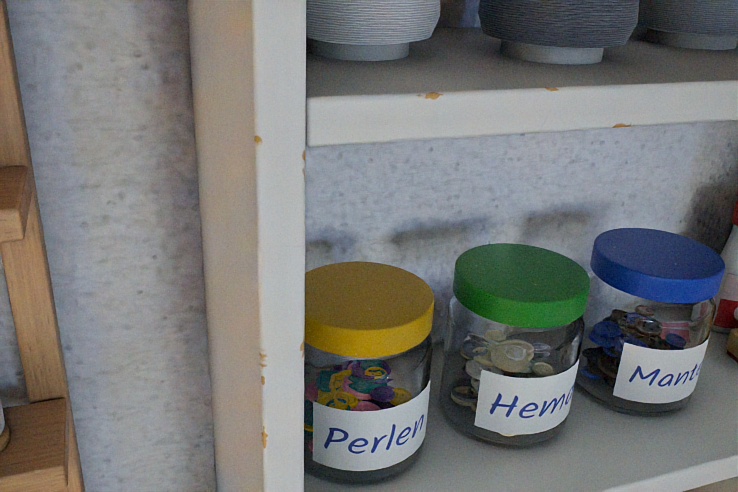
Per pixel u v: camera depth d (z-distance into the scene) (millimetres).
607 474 357
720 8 322
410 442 342
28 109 322
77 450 392
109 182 348
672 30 336
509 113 239
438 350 455
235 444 331
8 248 325
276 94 206
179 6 327
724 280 475
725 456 373
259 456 267
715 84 265
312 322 312
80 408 393
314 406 327
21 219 270
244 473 312
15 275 331
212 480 446
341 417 323
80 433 399
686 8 327
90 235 356
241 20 210
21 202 276
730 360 458
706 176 488
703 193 494
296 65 205
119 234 361
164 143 350
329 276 350
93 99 330
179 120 348
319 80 236
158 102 341
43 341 349
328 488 340
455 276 364
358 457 331
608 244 400
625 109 255
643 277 368
